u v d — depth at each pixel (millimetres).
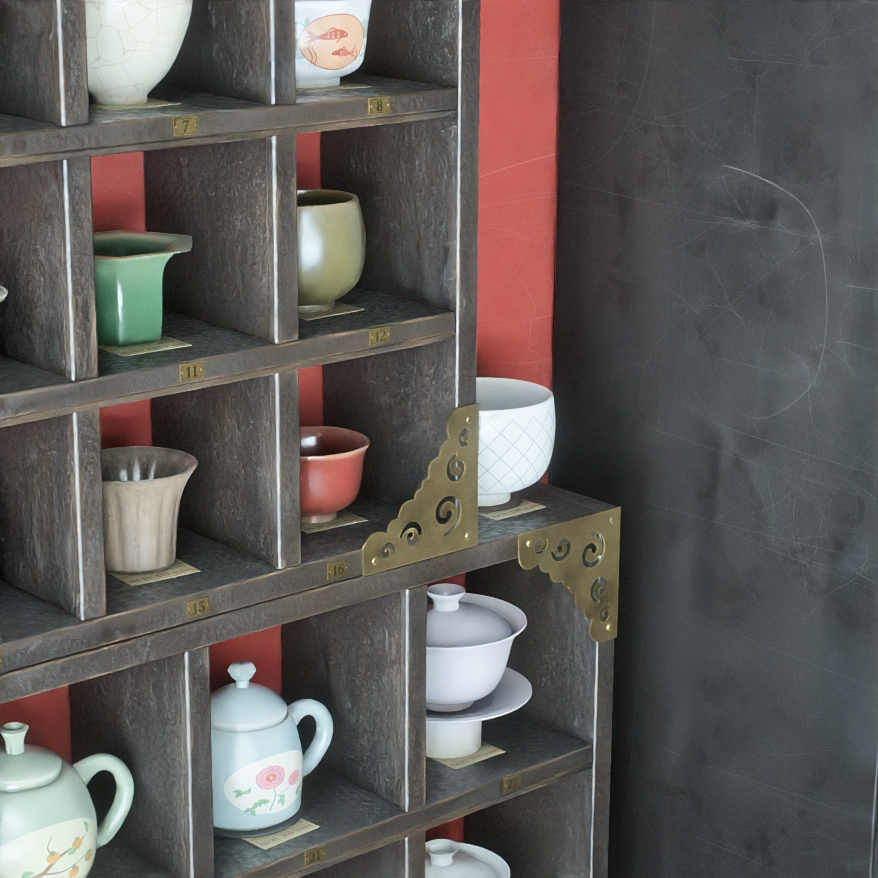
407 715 1262
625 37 1345
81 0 1029
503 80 1371
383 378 1280
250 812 1241
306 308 1214
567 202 1407
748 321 1311
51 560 1117
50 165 1053
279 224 1130
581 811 1391
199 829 1179
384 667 1272
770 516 1325
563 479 1455
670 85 1325
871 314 1242
